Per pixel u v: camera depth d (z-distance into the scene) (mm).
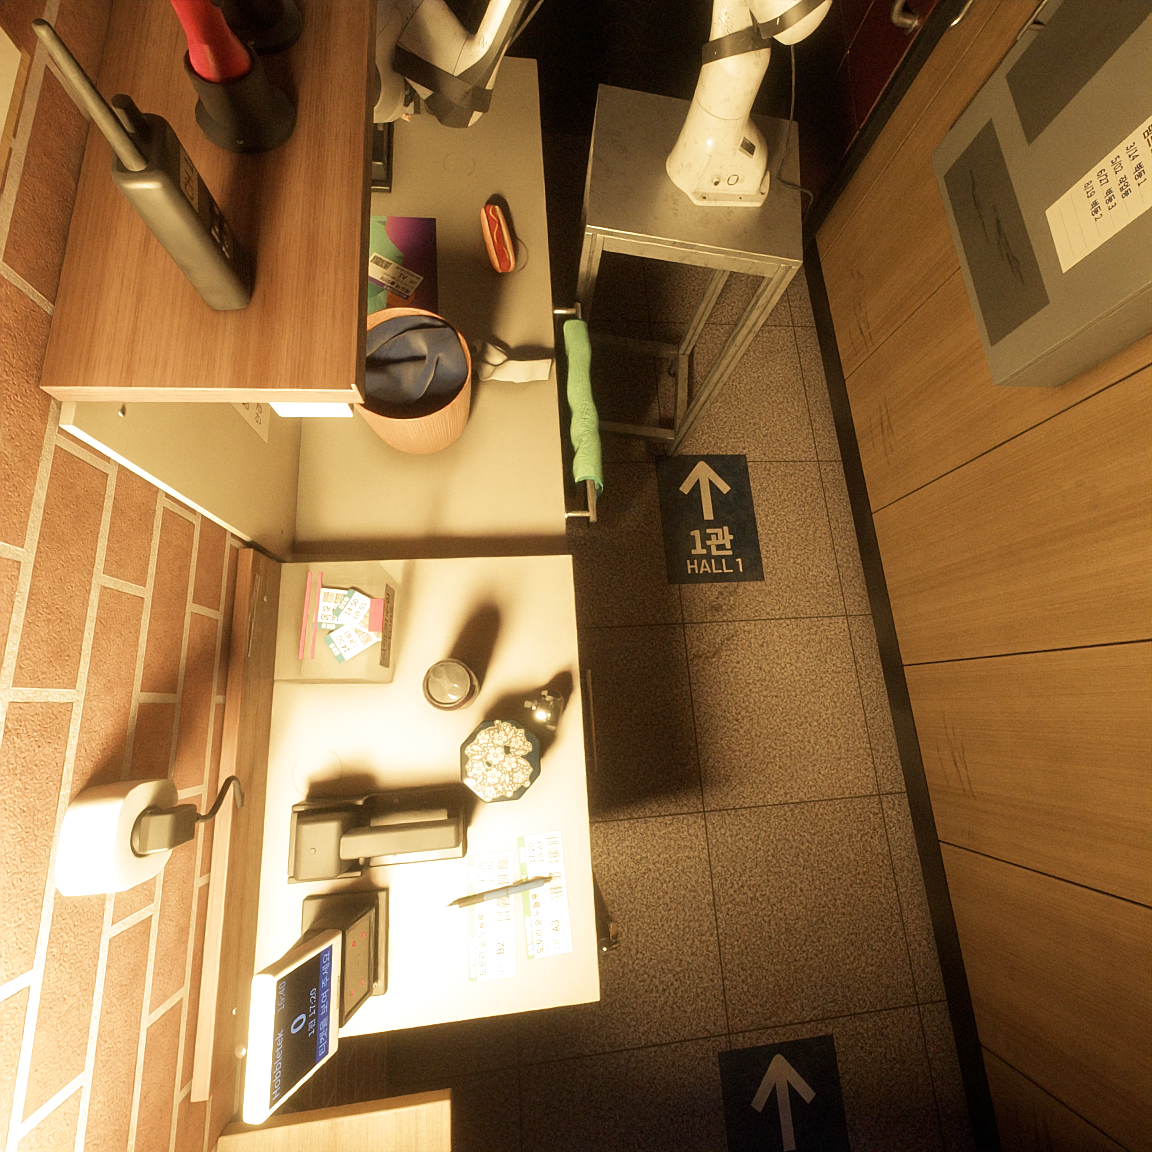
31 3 413
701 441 2014
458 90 693
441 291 997
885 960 1653
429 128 1085
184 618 579
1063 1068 1298
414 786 734
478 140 1093
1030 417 1322
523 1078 1468
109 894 459
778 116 2147
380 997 672
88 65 469
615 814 1660
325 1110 636
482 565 820
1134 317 1017
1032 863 1358
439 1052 1459
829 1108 1538
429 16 653
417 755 744
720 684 1799
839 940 1651
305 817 646
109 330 422
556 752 768
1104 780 1185
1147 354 1078
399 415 818
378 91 668
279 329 439
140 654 508
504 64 1151
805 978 1613
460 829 658
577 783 761
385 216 1021
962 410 1518
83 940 430
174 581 564
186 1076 554
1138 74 931
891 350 1786
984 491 1457
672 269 2191
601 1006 1531
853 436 1994
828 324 2122
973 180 1260
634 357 2068
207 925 593
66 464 430
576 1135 1451
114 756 471
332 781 724
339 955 572
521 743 703
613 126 1127
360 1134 621
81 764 435
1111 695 1165
